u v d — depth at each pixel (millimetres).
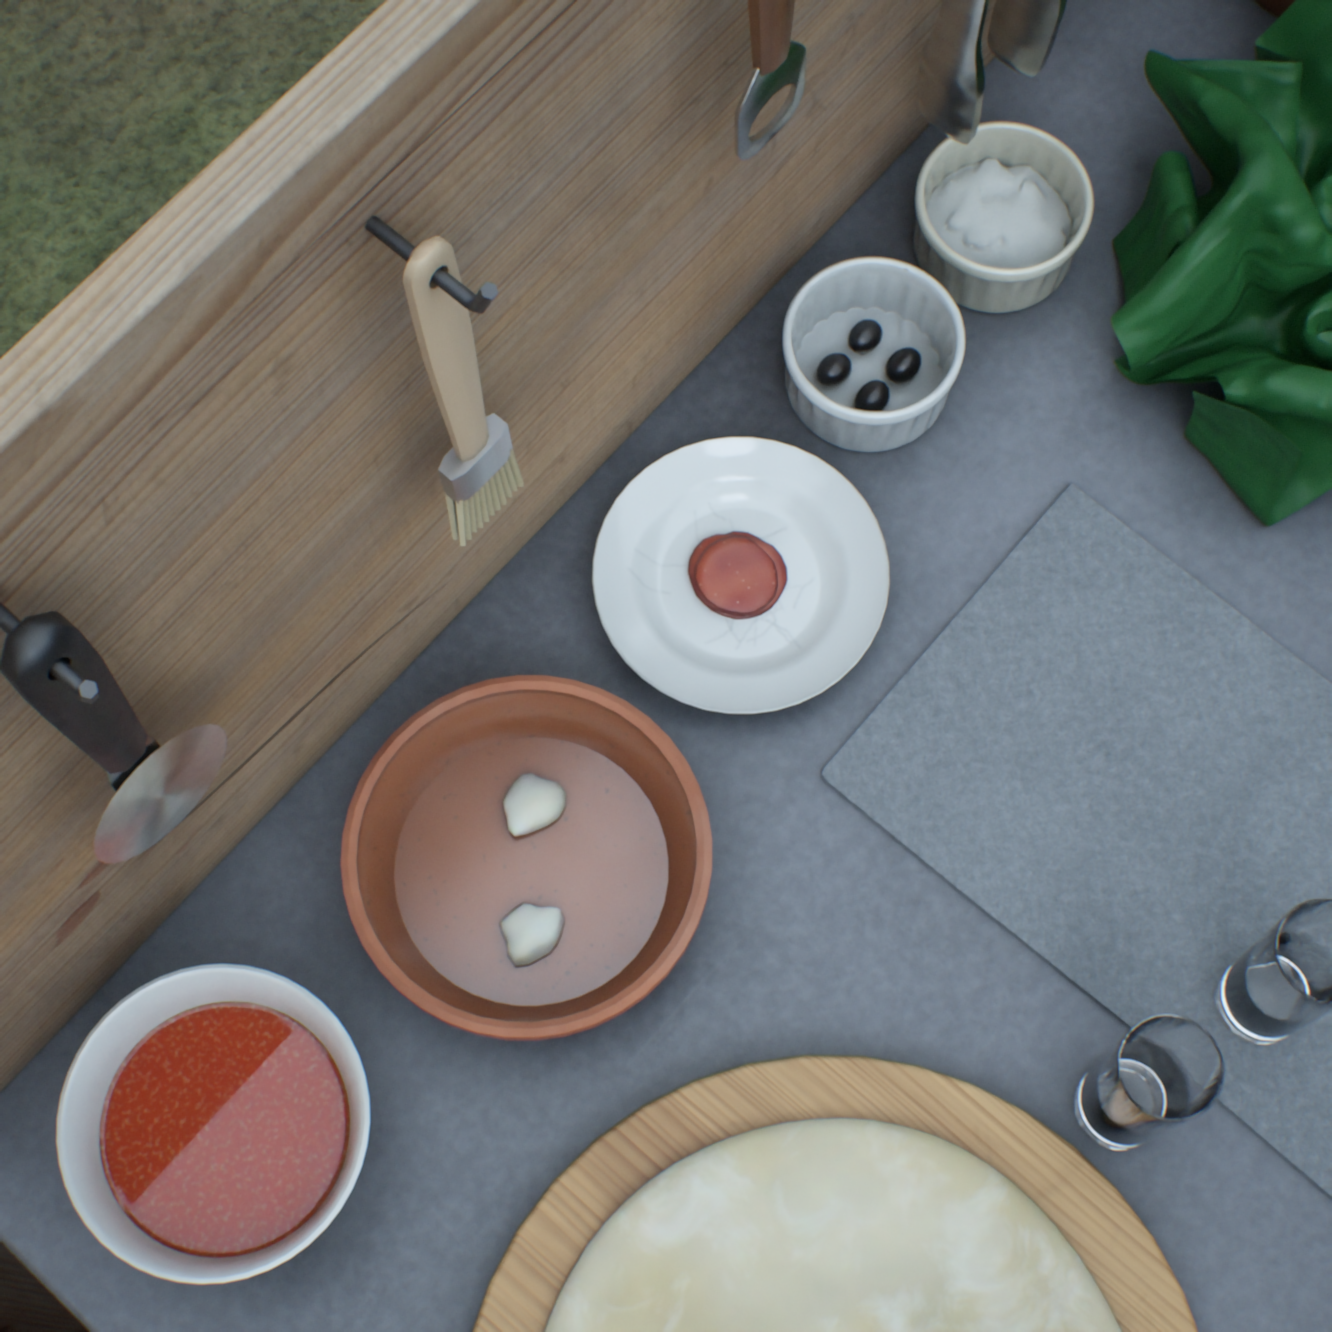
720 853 1017
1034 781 1022
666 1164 951
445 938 998
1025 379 1097
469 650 1054
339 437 814
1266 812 1011
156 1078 942
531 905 994
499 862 1009
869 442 1075
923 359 1095
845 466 1083
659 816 1013
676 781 994
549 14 726
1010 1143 950
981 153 1112
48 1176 973
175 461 723
